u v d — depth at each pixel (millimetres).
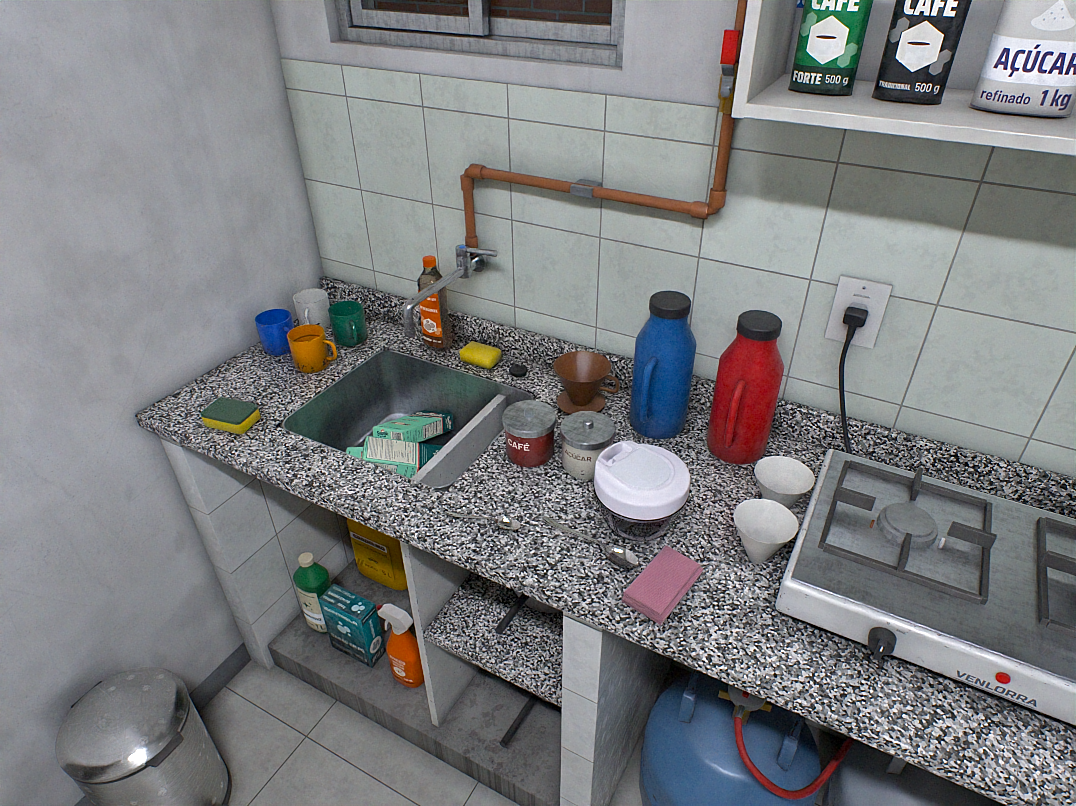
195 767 1537
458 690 1783
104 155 1269
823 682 955
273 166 1600
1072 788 840
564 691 1266
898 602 953
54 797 1551
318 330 1601
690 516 1211
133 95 1284
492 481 1287
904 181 1077
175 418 1450
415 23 1390
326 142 1594
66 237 1250
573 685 1241
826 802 1511
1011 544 1036
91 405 1377
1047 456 1187
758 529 1135
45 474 1335
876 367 1250
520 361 1618
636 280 1393
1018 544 1036
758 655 989
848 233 1155
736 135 1160
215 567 1764
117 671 1606
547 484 1279
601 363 1445
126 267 1362
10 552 1318
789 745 1312
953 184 1048
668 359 1271
